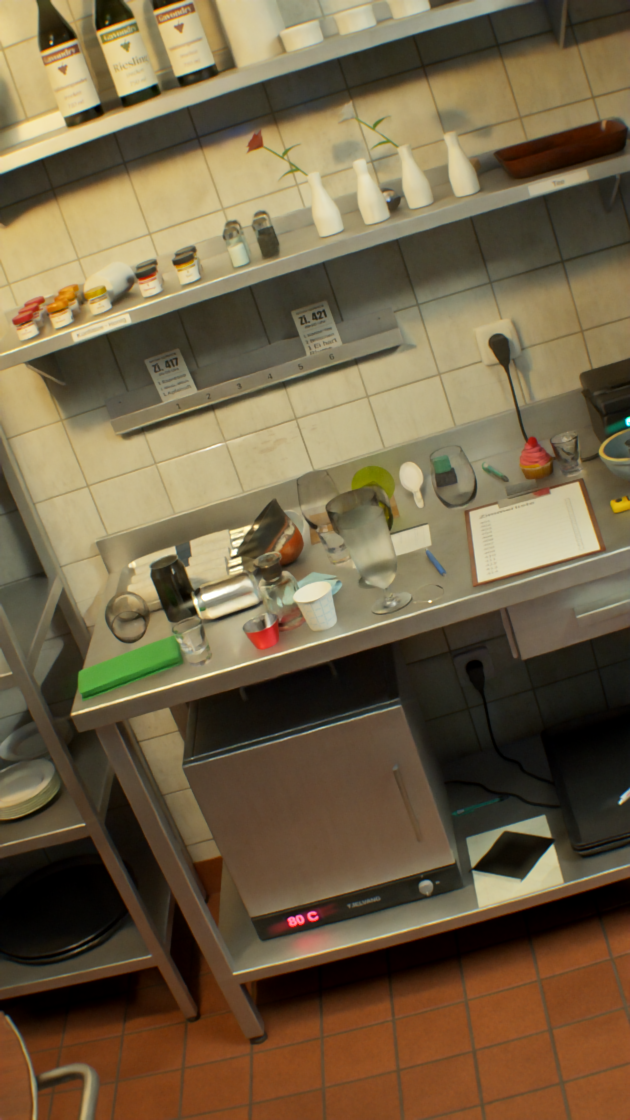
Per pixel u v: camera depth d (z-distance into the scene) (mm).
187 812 3161
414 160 2436
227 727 2621
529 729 3100
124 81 2375
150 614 2646
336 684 2641
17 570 2919
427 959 2799
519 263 2697
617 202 2652
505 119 2586
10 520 2875
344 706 2556
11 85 2531
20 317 2482
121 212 2637
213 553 2715
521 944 2747
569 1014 2513
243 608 2517
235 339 2743
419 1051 2551
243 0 2362
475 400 2803
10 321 2694
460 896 2642
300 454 2838
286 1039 2698
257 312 2723
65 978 2784
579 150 2395
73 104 2385
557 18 2419
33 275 2680
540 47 2532
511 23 2513
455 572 2396
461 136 2598
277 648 2348
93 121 2340
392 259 2689
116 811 3157
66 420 2796
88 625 2973
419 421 2818
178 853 2536
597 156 2408
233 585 2498
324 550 2661
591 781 2803
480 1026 2563
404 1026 2631
